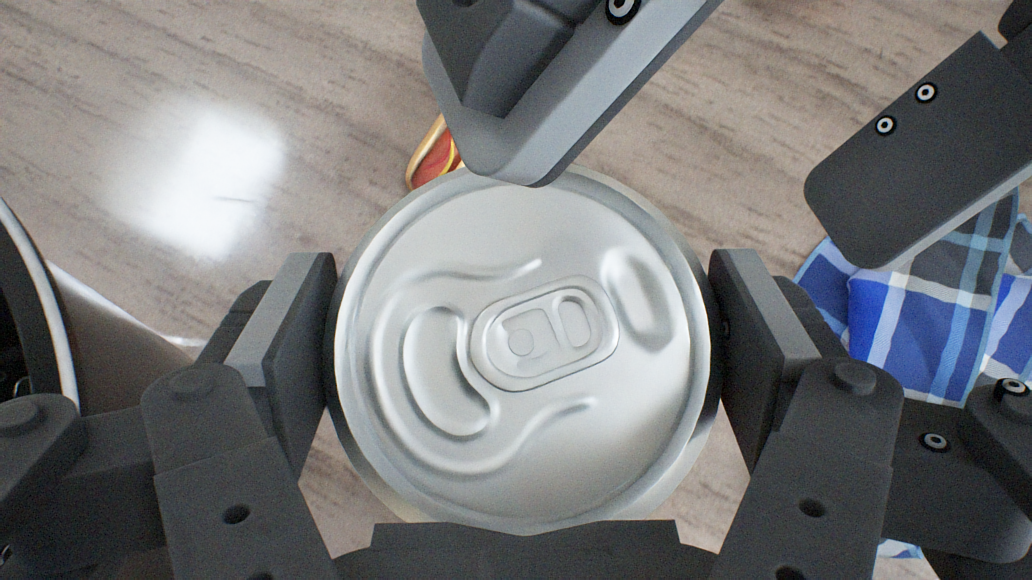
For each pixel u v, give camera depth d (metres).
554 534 0.077
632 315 0.123
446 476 0.118
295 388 0.113
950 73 0.123
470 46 0.063
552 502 0.117
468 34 0.063
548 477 0.118
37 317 0.277
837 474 0.075
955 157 0.122
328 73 0.592
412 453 0.118
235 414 0.091
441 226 0.126
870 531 0.068
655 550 0.074
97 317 0.360
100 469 0.090
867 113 0.541
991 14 0.553
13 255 0.285
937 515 0.094
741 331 0.118
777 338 0.107
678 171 0.542
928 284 0.484
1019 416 0.089
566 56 0.065
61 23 0.630
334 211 0.559
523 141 0.068
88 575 0.094
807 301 0.124
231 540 0.067
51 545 0.092
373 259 0.126
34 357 0.273
